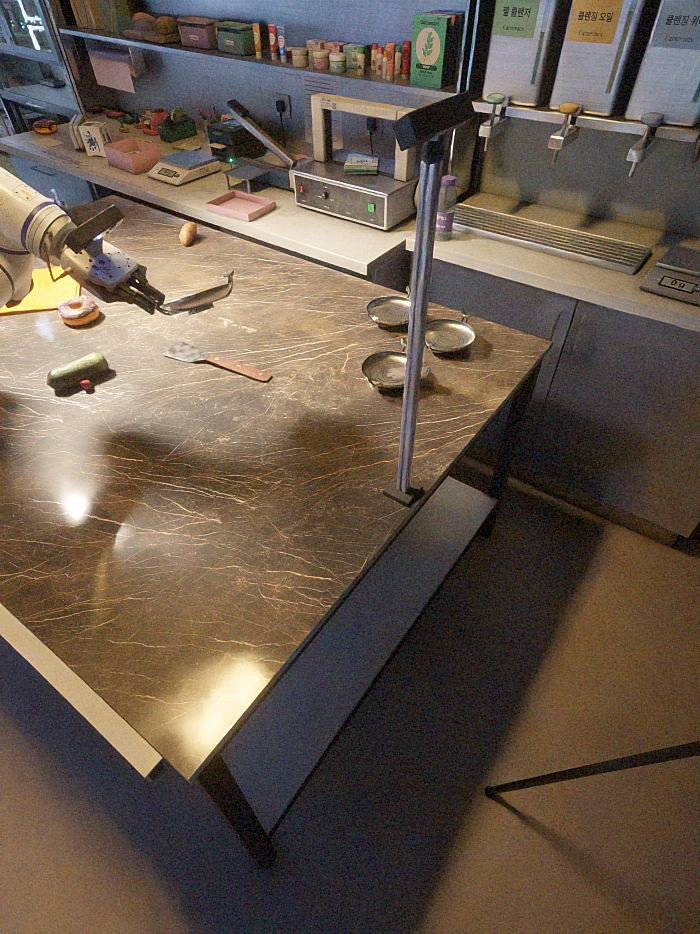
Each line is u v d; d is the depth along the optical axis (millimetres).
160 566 948
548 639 1748
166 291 1655
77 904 1298
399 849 1361
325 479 1094
